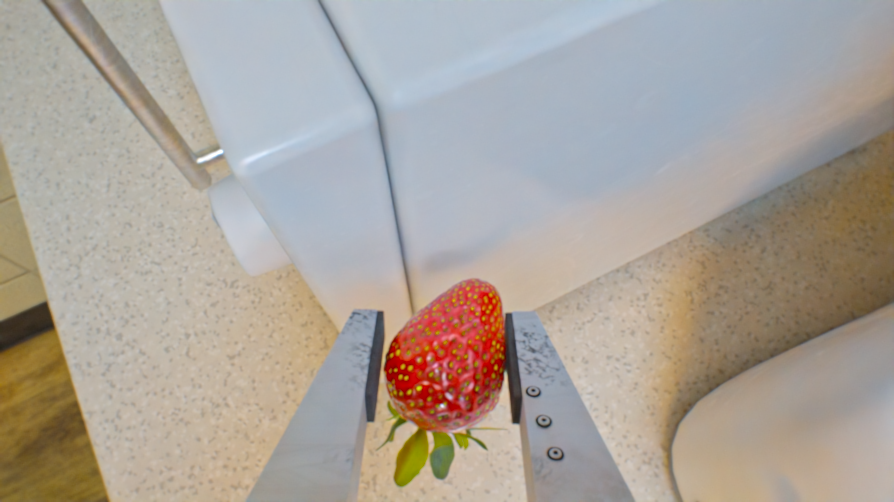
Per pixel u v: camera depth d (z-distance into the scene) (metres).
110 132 0.453
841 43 0.222
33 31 0.481
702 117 0.222
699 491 0.331
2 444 1.204
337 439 0.143
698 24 0.158
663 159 0.244
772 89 0.231
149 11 0.488
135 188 0.438
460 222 0.201
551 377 0.160
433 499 0.373
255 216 0.241
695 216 0.376
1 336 1.222
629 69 0.162
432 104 0.133
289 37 0.133
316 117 0.127
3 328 1.201
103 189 0.438
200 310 0.410
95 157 0.446
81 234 0.427
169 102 0.461
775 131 0.288
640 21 0.143
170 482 0.375
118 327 0.406
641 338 0.405
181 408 0.389
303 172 0.134
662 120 0.206
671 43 0.160
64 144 0.449
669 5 0.142
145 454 0.380
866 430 0.211
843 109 0.314
